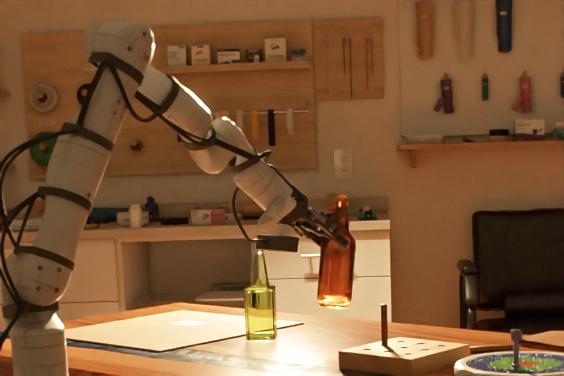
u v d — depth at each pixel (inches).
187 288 191.56
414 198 187.38
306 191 188.31
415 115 184.23
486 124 183.76
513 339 77.83
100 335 103.60
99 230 168.07
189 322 109.63
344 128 186.01
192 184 189.30
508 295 178.22
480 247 181.73
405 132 184.84
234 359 90.25
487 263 181.48
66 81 186.65
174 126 77.44
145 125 187.17
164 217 175.35
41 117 188.01
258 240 90.38
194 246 190.17
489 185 186.19
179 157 187.79
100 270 169.97
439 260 188.99
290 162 186.78
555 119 182.88
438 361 82.75
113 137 76.23
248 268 190.27
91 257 169.69
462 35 181.34
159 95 80.92
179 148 187.52
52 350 75.61
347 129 186.01
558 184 185.42
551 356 82.28
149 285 190.96
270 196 88.38
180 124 82.59
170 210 189.47
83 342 101.09
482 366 79.77
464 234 187.93
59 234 74.39
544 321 174.15
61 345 76.24
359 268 167.42
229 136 85.70
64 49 185.70
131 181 189.86
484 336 96.96
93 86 74.42
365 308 168.46
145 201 190.33
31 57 186.27
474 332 99.19
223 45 183.97
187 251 190.40
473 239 182.84
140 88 80.48
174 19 184.49
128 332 104.77
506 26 180.43
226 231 166.89
